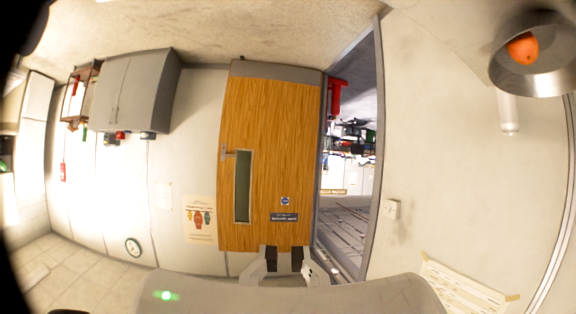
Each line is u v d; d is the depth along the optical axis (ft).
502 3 0.275
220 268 5.925
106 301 2.046
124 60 3.143
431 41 1.838
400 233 2.467
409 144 2.452
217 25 3.377
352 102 9.464
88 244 3.522
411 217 2.305
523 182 0.858
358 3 2.686
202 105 5.494
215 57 5.025
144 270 4.629
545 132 0.605
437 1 0.534
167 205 5.216
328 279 0.356
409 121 2.448
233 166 5.522
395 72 2.683
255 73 5.517
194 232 5.573
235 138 5.493
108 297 2.254
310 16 3.293
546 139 0.600
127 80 3.325
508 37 0.335
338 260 35.686
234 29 3.667
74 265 2.049
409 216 2.345
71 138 3.107
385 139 2.997
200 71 5.337
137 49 3.291
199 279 0.280
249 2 2.733
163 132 4.696
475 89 1.354
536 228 0.640
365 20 3.204
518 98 0.853
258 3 2.799
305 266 0.407
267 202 5.876
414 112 2.342
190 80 5.247
